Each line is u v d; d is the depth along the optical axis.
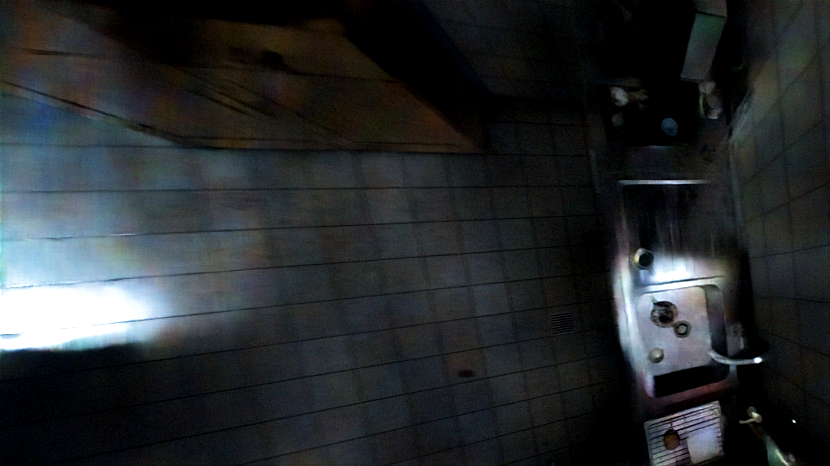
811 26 0.567
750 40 0.799
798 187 0.678
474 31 1.106
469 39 1.138
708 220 1.013
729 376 1.066
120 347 1.114
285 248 1.251
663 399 0.984
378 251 1.355
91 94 0.827
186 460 1.186
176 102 0.891
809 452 0.771
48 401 1.064
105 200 1.084
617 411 1.768
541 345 1.608
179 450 1.178
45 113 1.031
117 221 1.096
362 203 1.327
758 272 0.948
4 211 1.013
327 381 1.318
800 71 0.616
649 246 0.946
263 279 1.233
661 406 0.986
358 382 1.355
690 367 1.213
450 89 1.205
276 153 1.227
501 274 1.526
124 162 1.095
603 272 1.699
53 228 1.049
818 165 0.601
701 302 1.215
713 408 1.049
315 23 0.701
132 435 1.135
